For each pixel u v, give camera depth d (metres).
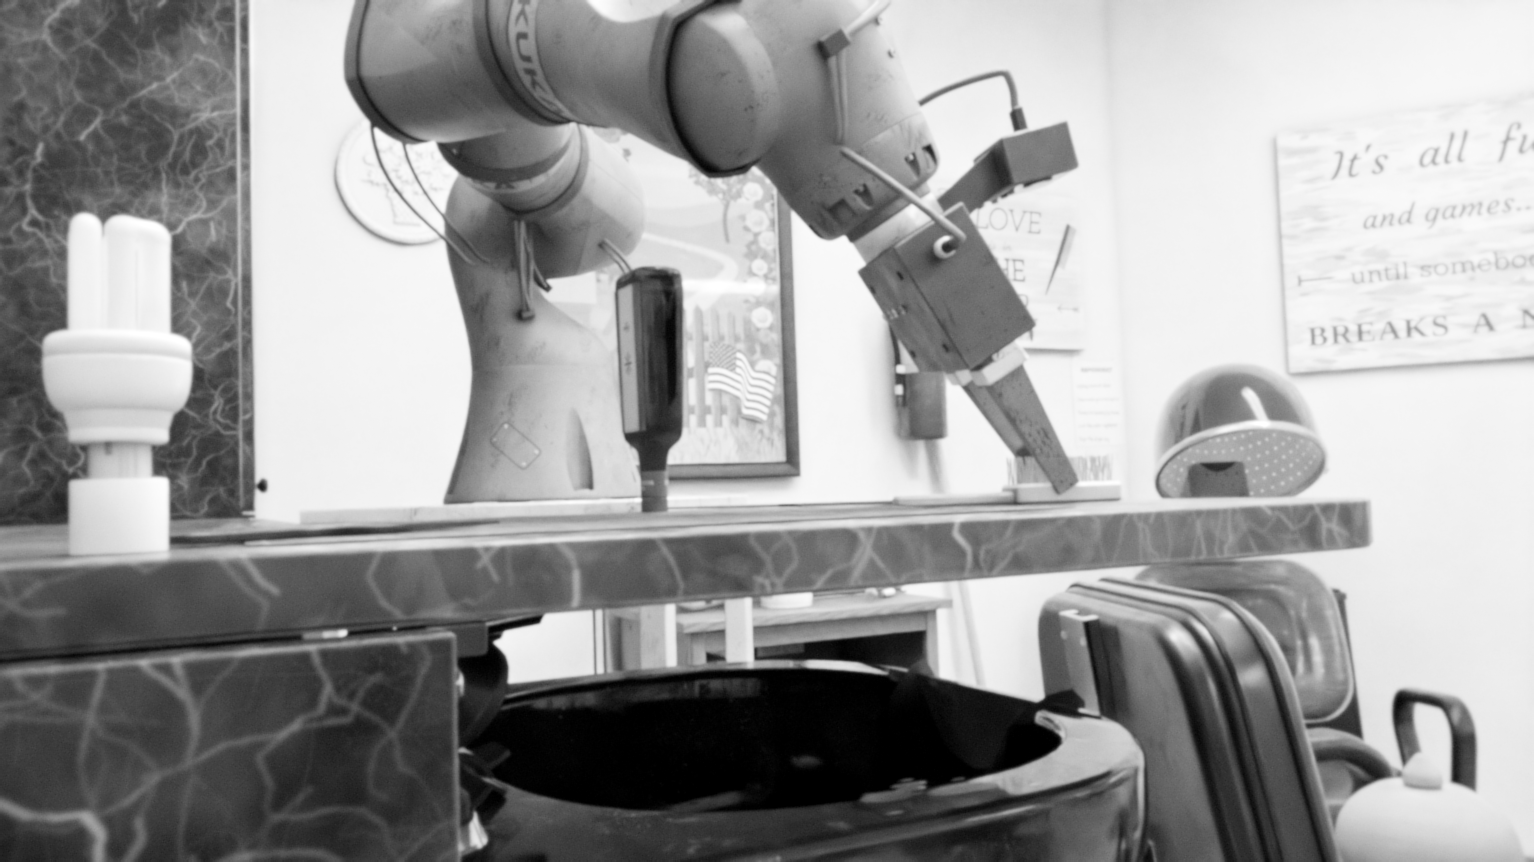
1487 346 2.523
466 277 1.321
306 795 0.328
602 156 1.279
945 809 0.503
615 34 0.694
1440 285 2.568
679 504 1.198
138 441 0.381
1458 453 2.559
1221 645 0.855
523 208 1.220
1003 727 0.772
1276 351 2.739
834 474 2.491
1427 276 2.580
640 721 0.891
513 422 1.280
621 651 2.212
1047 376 2.786
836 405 2.505
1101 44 2.939
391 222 2.083
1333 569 2.667
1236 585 2.444
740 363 2.380
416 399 2.092
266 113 2.004
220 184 1.562
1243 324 2.775
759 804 0.899
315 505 2.001
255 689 0.323
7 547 0.498
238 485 1.549
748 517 0.578
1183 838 0.890
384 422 2.063
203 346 1.540
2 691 0.296
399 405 2.077
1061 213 2.813
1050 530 0.489
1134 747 0.610
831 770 0.890
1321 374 2.692
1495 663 2.514
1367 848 1.063
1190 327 2.831
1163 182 2.872
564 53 0.767
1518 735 2.490
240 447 1.554
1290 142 2.721
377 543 0.399
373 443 2.052
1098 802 0.544
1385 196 2.624
